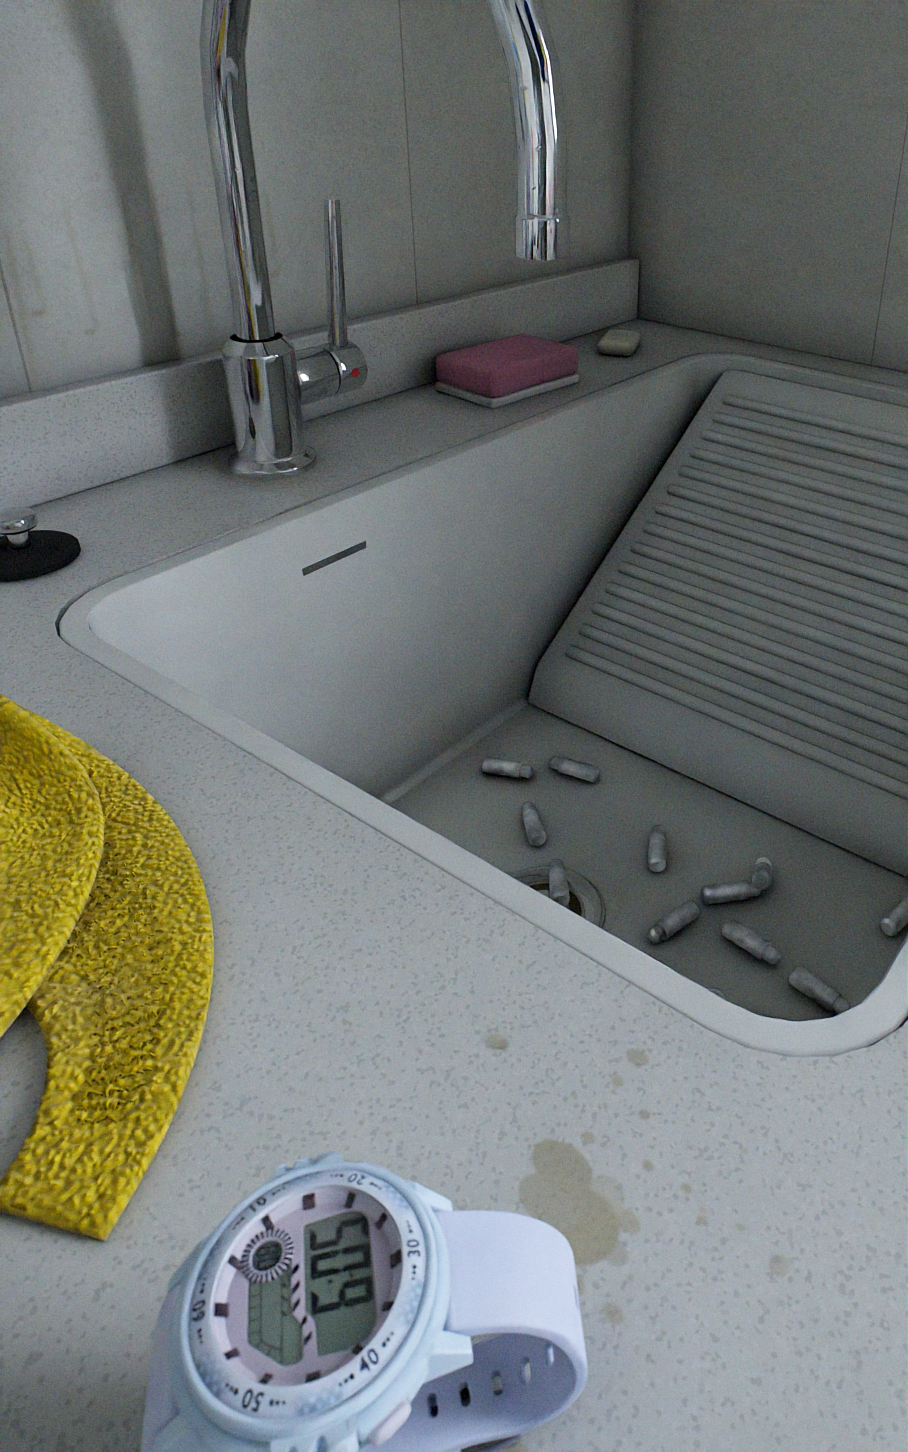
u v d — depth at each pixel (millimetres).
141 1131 244
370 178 716
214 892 318
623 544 837
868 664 713
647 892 625
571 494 787
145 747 381
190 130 597
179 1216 231
